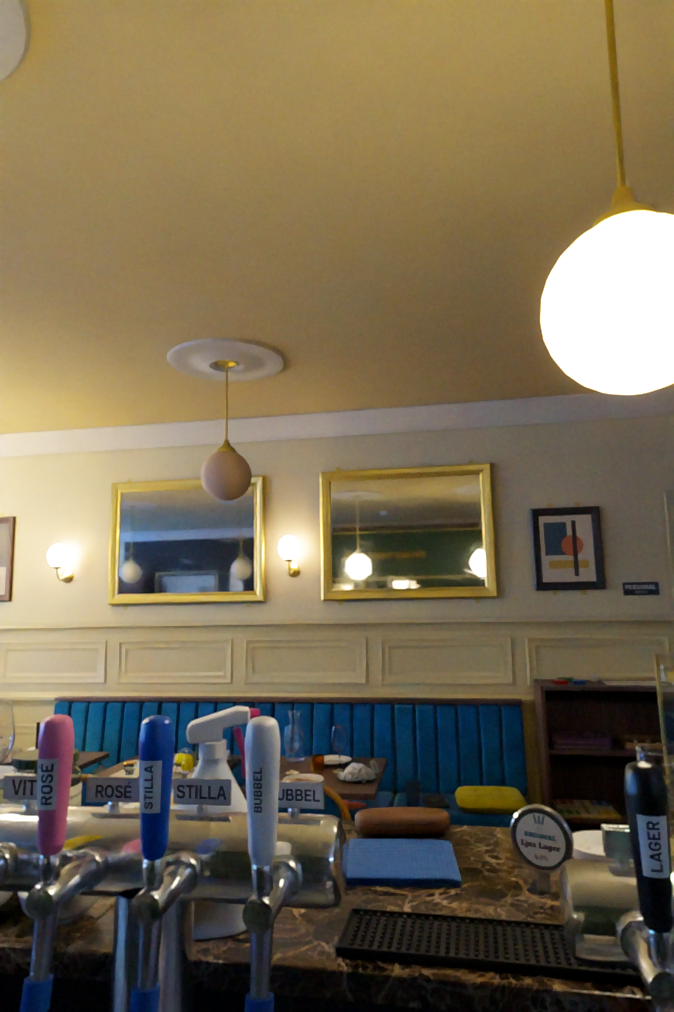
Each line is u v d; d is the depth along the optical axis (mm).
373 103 1732
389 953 743
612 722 3942
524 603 4159
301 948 775
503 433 4329
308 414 4463
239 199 2123
